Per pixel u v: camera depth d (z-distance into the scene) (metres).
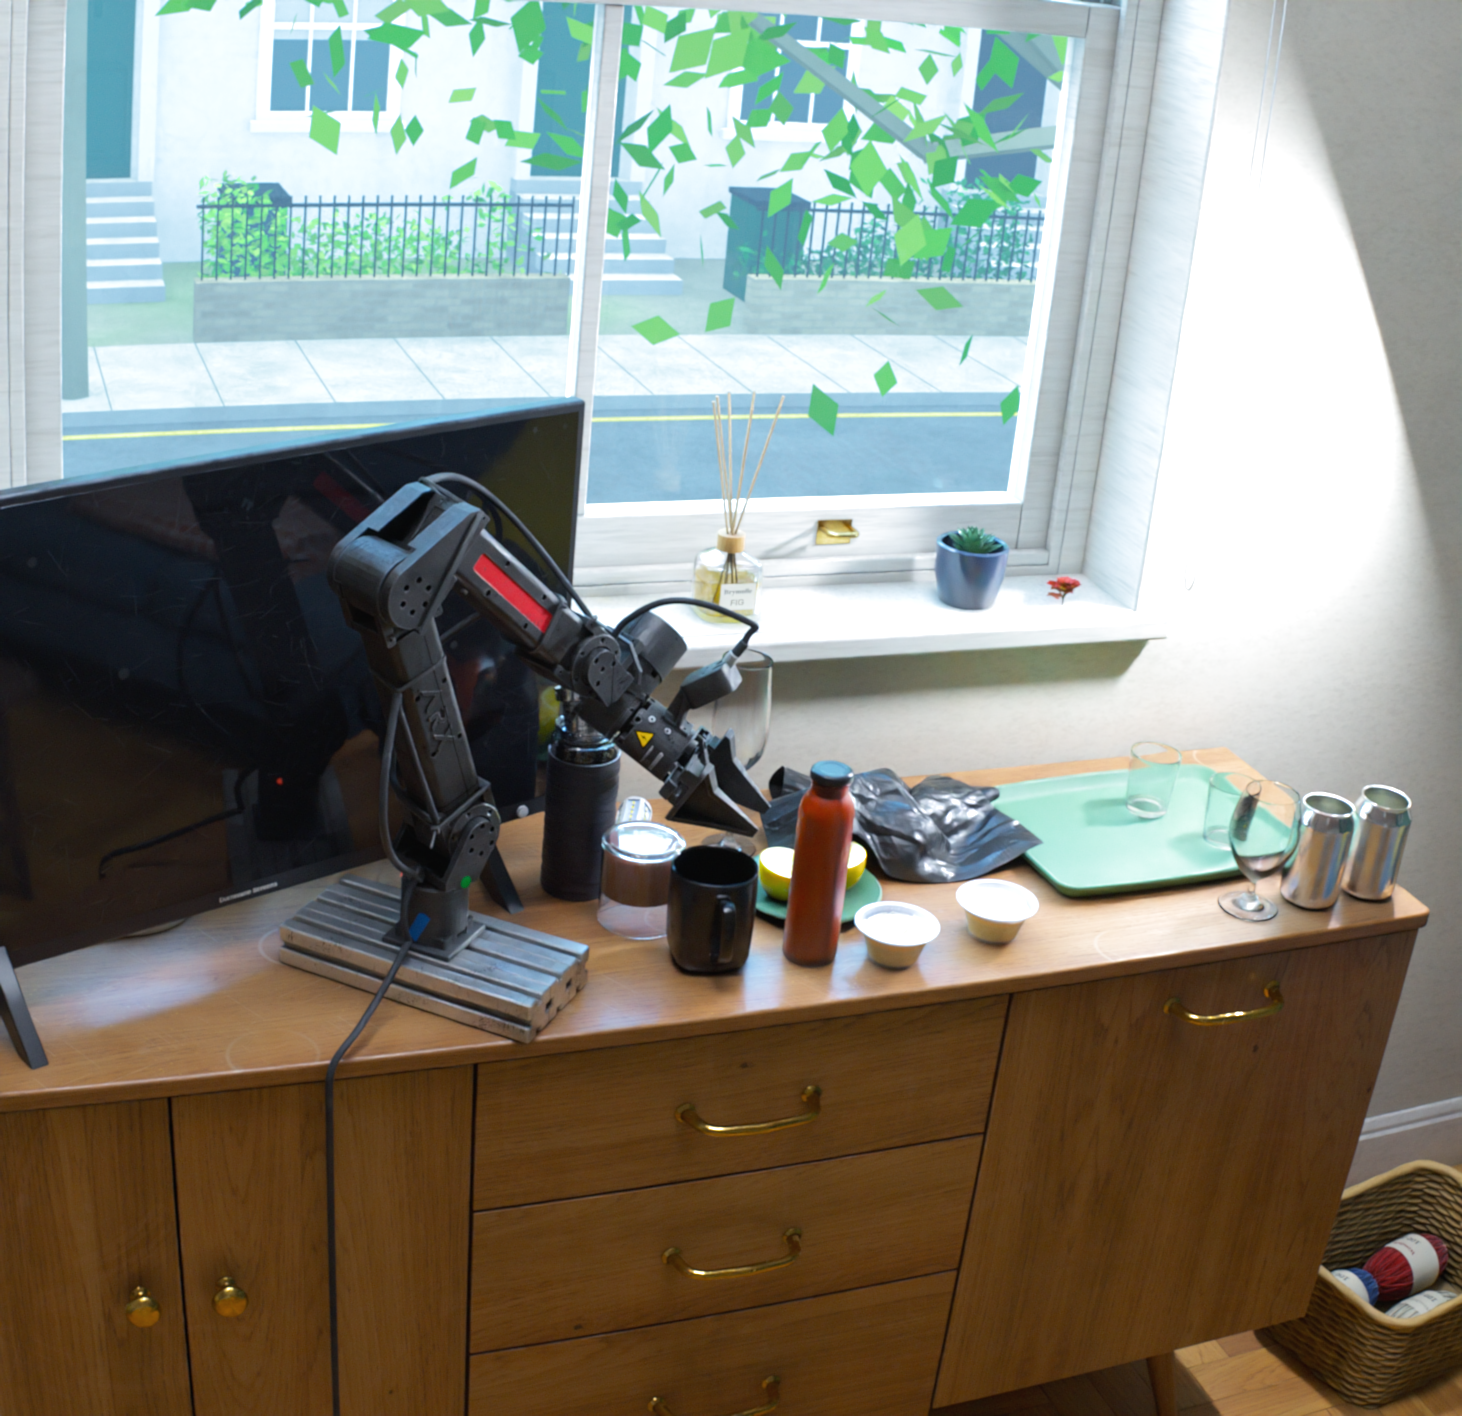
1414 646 2.614
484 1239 1.881
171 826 1.779
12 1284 1.715
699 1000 1.886
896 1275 2.098
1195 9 2.191
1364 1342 2.517
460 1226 1.865
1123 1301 2.254
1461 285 2.405
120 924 1.778
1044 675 2.409
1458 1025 2.970
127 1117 1.689
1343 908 2.160
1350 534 2.496
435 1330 1.907
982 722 2.404
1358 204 2.302
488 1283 1.905
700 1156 1.933
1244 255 2.273
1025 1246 2.152
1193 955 2.054
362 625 1.684
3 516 1.560
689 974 1.926
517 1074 1.816
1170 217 2.281
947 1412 2.516
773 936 2.005
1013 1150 2.083
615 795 2.011
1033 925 2.071
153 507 1.653
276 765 1.836
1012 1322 2.198
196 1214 1.755
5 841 1.665
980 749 2.419
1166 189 2.283
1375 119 2.262
